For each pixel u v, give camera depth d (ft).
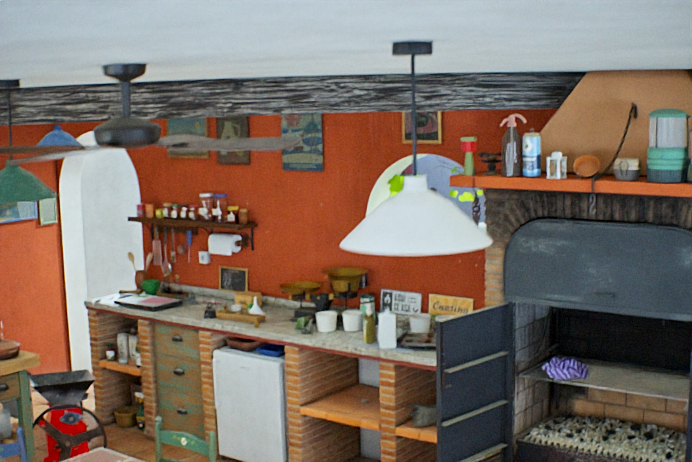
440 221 6.816
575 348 17.002
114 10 3.958
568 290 14.972
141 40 5.877
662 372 15.673
